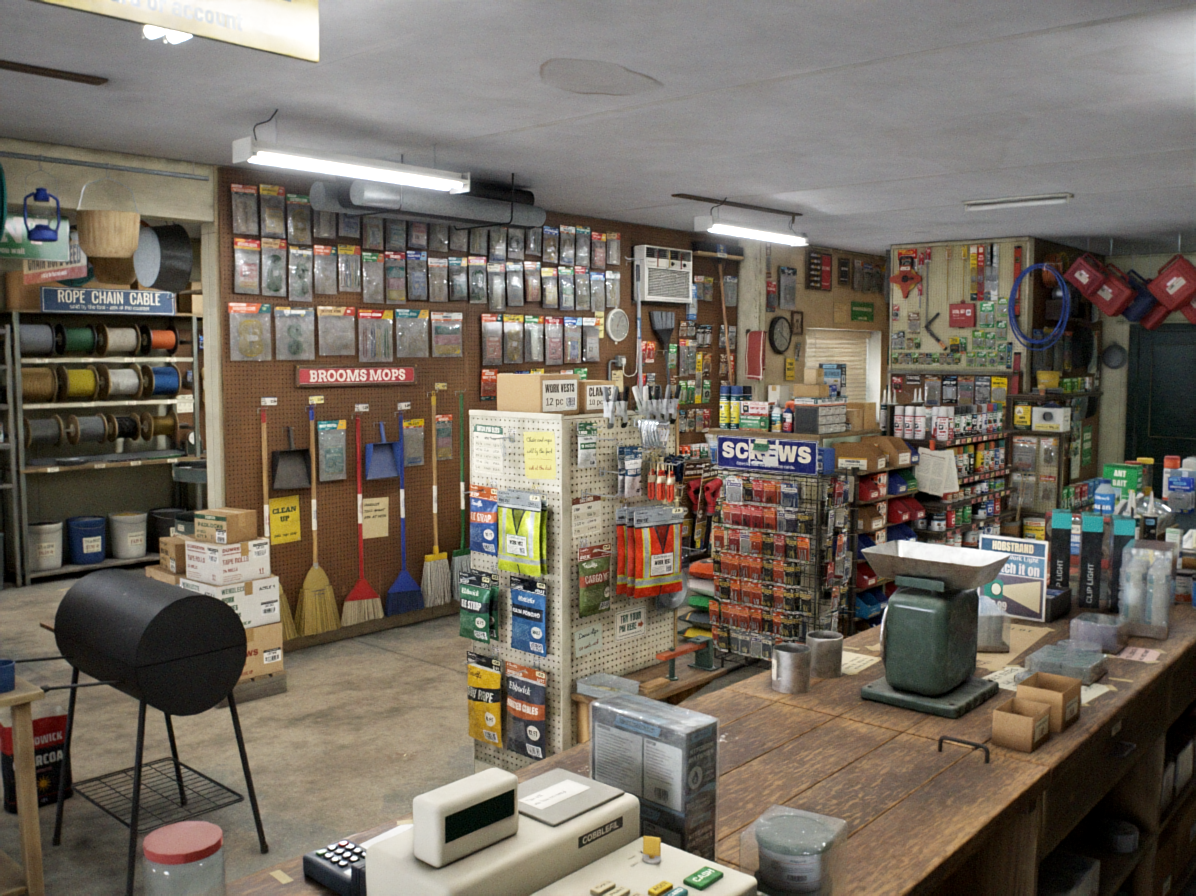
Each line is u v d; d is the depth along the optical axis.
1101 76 3.898
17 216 5.351
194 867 3.627
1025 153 5.426
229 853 3.738
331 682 5.753
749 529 5.612
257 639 5.446
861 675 2.710
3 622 6.957
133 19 1.560
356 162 4.920
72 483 8.738
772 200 7.195
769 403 6.503
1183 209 7.349
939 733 2.285
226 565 5.315
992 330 9.386
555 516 3.930
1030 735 2.158
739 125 4.849
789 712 2.429
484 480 4.173
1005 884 2.176
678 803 1.564
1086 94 4.174
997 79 3.977
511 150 5.460
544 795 1.476
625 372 8.502
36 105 4.355
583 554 3.932
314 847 3.797
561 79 4.044
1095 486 9.413
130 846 3.381
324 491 6.452
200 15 1.639
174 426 9.051
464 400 7.252
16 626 6.859
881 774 2.061
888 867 1.678
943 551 2.591
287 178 6.129
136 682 3.347
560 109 4.543
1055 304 9.461
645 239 8.592
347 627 6.665
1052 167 5.814
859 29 3.390
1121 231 8.701
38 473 8.525
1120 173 5.960
